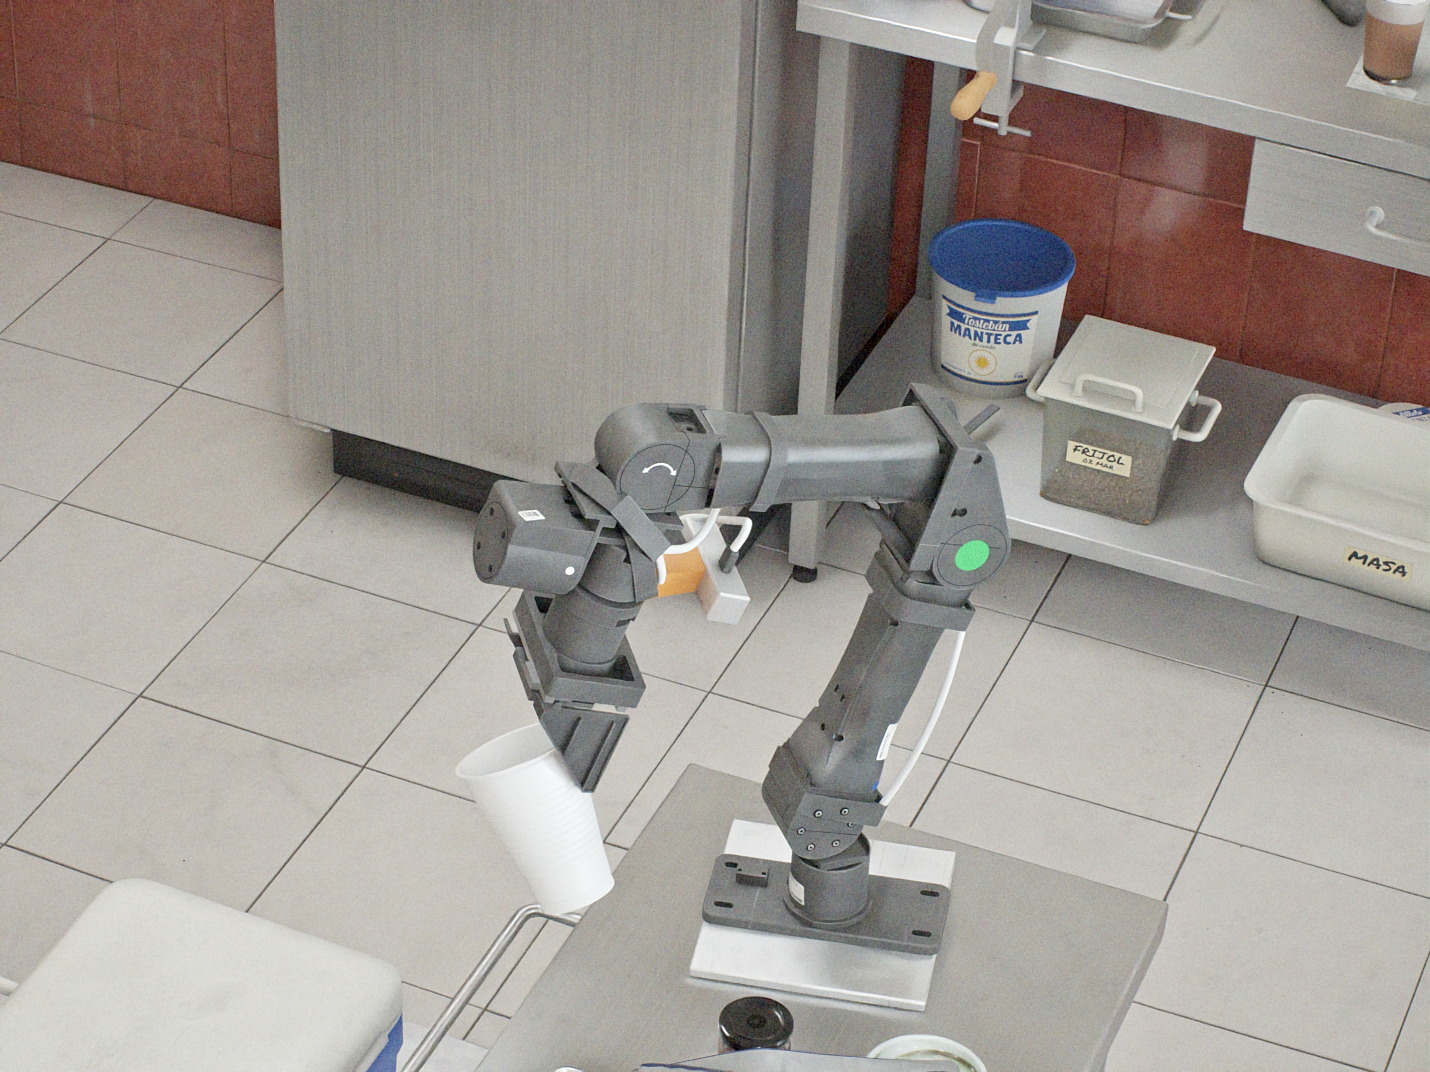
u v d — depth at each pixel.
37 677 4.133
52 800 3.937
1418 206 3.644
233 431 4.609
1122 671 4.226
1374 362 4.424
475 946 3.757
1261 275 4.422
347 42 3.999
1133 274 4.506
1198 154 4.359
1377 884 3.899
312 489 4.498
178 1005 2.615
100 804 3.935
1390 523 4.170
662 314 4.038
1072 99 4.391
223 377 4.723
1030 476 4.232
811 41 4.016
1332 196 3.683
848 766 2.418
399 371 4.261
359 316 4.236
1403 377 4.418
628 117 3.895
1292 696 4.195
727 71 3.803
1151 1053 3.648
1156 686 4.203
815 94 4.088
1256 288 4.437
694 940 2.522
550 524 2.197
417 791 3.980
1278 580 4.063
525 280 4.094
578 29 3.853
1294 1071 3.628
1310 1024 3.692
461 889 3.837
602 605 2.251
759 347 4.151
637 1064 2.408
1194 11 3.773
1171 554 4.101
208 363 4.752
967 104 3.638
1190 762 4.078
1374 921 3.841
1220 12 3.855
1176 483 4.231
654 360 4.082
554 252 4.052
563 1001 2.461
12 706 4.083
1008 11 3.658
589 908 2.549
